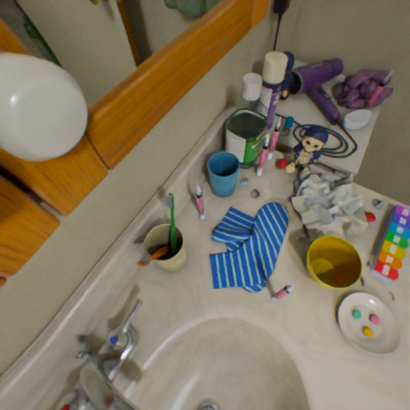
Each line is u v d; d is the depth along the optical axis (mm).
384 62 785
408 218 529
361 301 468
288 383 466
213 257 527
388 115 895
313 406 404
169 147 475
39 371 397
